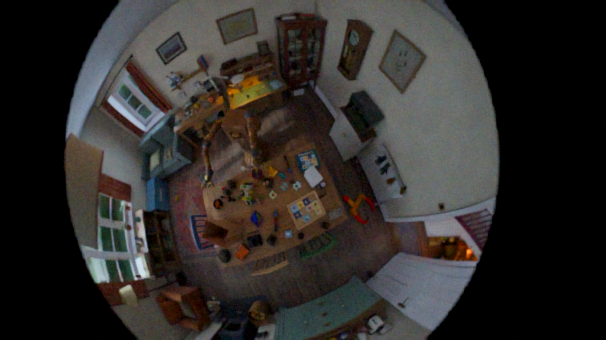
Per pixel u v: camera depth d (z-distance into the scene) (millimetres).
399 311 418
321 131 2367
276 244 1125
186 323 677
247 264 1659
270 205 1263
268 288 1496
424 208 844
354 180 2004
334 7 978
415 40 393
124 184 1125
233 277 1571
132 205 1235
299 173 1356
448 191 487
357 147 1620
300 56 1914
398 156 1207
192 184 2173
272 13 1247
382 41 753
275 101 2416
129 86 938
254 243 1124
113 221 680
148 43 663
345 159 2054
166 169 1929
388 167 1257
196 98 1919
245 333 823
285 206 1250
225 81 1859
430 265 539
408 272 822
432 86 468
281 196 1287
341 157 2163
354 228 1733
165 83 1376
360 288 1055
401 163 1178
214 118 2636
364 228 1708
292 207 1231
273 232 1168
